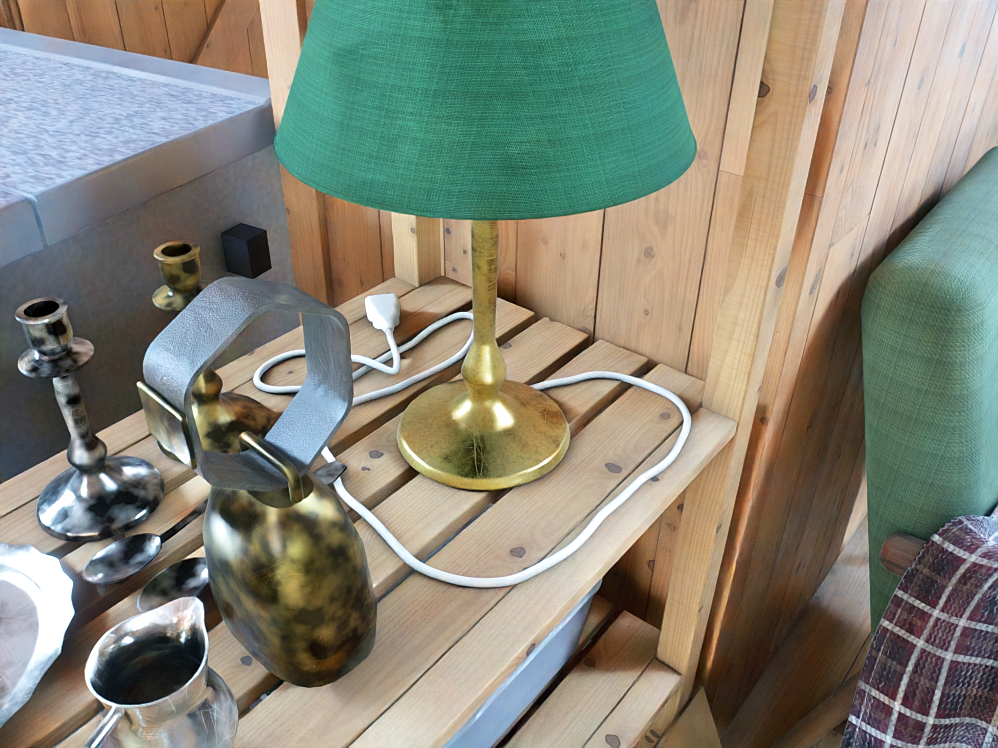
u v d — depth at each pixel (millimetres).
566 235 964
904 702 905
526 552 675
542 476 748
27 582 637
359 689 573
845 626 1583
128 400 1171
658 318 935
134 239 1102
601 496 728
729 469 848
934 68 911
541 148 509
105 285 1083
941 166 1127
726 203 825
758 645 1354
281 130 597
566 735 957
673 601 980
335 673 573
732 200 820
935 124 1010
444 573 648
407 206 519
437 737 546
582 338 929
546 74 501
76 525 678
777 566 1234
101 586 642
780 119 665
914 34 808
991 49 1112
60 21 1890
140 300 1139
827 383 1053
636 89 533
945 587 902
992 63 1150
